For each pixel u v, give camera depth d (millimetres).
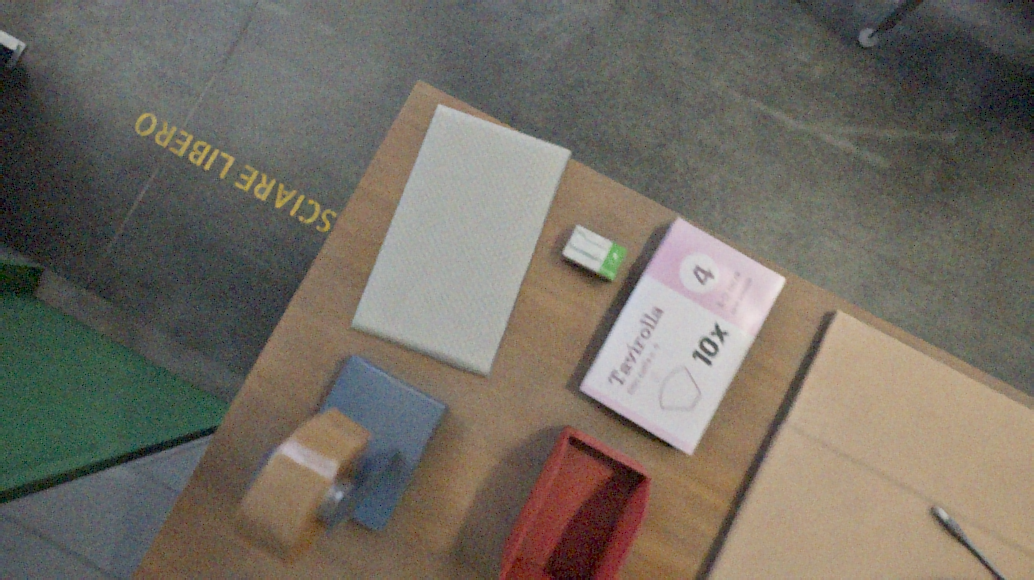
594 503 534
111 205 1461
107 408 1079
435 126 574
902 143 1488
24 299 1370
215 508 536
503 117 1490
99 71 1498
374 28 1514
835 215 1467
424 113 578
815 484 528
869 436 532
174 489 812
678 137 1487
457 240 562
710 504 539
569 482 536
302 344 553
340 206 1463
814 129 1491
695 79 1503
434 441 544
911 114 1496
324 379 549
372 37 1512
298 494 343
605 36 1515
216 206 1462
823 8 1526
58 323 1338
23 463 812
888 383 538
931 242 1460
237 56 1504
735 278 538
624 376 524
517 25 1517
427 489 539
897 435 533
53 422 946
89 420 1007
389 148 574
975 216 1468
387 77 1500
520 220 565
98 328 1427
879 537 523
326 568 531
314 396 548
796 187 1474
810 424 533
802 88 1502
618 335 529
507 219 564
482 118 577
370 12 1519
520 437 544
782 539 522
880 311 1441
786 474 528
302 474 350
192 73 1499
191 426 1027
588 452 539
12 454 818
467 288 557
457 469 541
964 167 1482
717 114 1494
